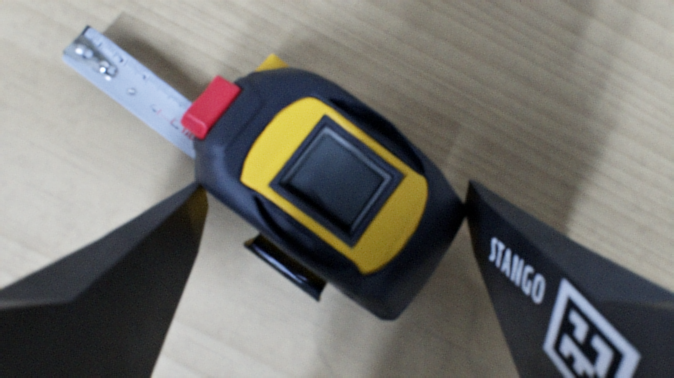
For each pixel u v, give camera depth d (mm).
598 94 194
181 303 160
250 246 119
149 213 103
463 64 188
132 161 165
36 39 167
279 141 104
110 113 167
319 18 183
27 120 163
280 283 166
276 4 181
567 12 198
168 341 158
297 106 106
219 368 159
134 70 156
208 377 158
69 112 165
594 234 184
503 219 103
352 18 184
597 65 196
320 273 104
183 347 158
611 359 71
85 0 172
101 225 161
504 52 191
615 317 69
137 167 165
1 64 164
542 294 89
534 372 94
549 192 184
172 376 156
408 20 187
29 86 164
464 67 188
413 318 170
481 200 114
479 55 189
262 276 165
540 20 195
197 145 108
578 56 195
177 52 173
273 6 181
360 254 103
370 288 105
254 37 178
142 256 92
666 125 196
